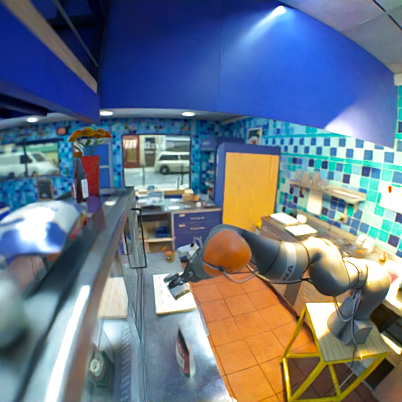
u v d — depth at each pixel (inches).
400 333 31.74
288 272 20.58
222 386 18.07
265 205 113.91
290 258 20.79
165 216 96.97
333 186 72.29
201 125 190.78
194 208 102.68
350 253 53.82
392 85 39.28
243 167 103.31
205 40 24.24
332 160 72.30
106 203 25.88
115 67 21.97
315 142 80.85
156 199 102.73
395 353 27.64
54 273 9.85
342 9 22.55
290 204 102.16
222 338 59.42
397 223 45.65
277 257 20.82
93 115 20.52
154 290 36.00
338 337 28.92
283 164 106.36
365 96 36.42
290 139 98.25
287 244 22.39
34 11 5.70
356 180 61.48
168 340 25.25
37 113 18.18
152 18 21.07
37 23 6.40
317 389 36.19
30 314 6.34
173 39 22.98
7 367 3.50
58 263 10.96
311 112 32.79
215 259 19.89
